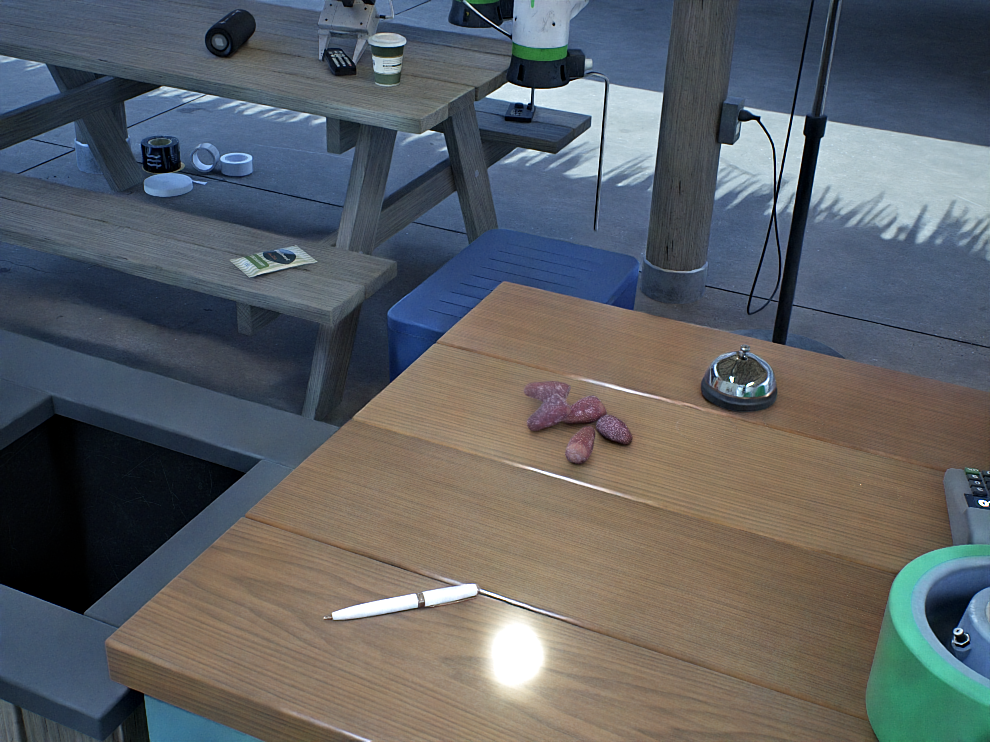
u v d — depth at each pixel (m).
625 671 1.026
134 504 1.622
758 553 1.171
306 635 1.050
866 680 1.027
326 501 1.218
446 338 1.522
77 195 3.128
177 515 1.596
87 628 1.165
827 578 1.142
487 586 1.114
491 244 3.029
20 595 1.202
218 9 3.612
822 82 3.014
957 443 1.355
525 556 1.154
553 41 2.998
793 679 1.025
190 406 1.516
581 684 1.011
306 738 0.977
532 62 3.019
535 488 1.250
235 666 1.014
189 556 1.263
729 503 1.241
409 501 1.223
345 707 0.979
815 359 1.511
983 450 1.345
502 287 1.654
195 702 1.018
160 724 1.059
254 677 1.004
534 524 1.198
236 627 1.055
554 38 2.995
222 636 1.045
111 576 1.698
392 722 0.967
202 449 1.460
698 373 1.470
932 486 1.281
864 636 1.075
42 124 3.886
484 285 2.824
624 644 1.055
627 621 1.080
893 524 1.220
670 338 1.545
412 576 1.123
